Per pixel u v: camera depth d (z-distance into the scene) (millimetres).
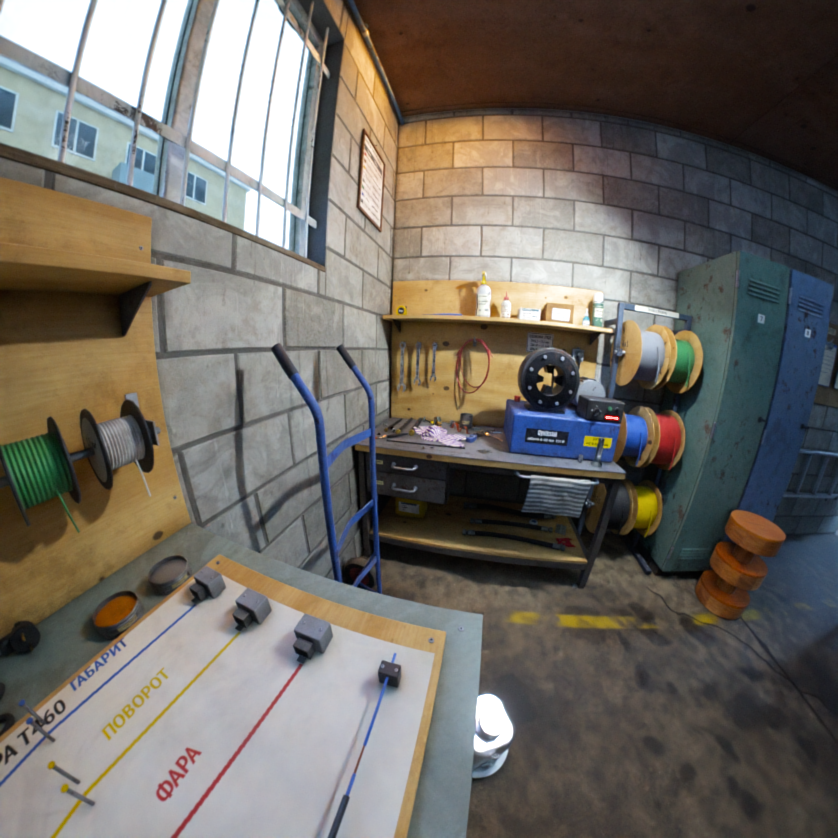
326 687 227
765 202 898
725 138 841
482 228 1458
